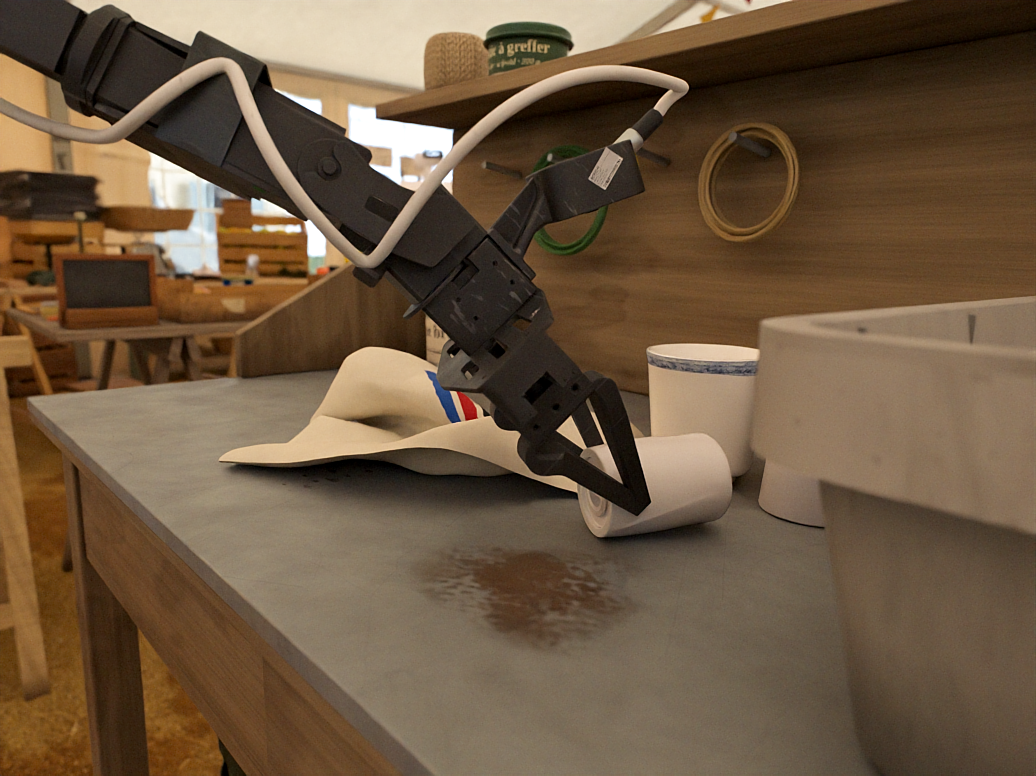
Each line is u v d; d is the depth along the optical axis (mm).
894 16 482
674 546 386
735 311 697
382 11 5293
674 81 356
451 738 231
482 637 292
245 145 311
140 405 692
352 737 258
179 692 1609
